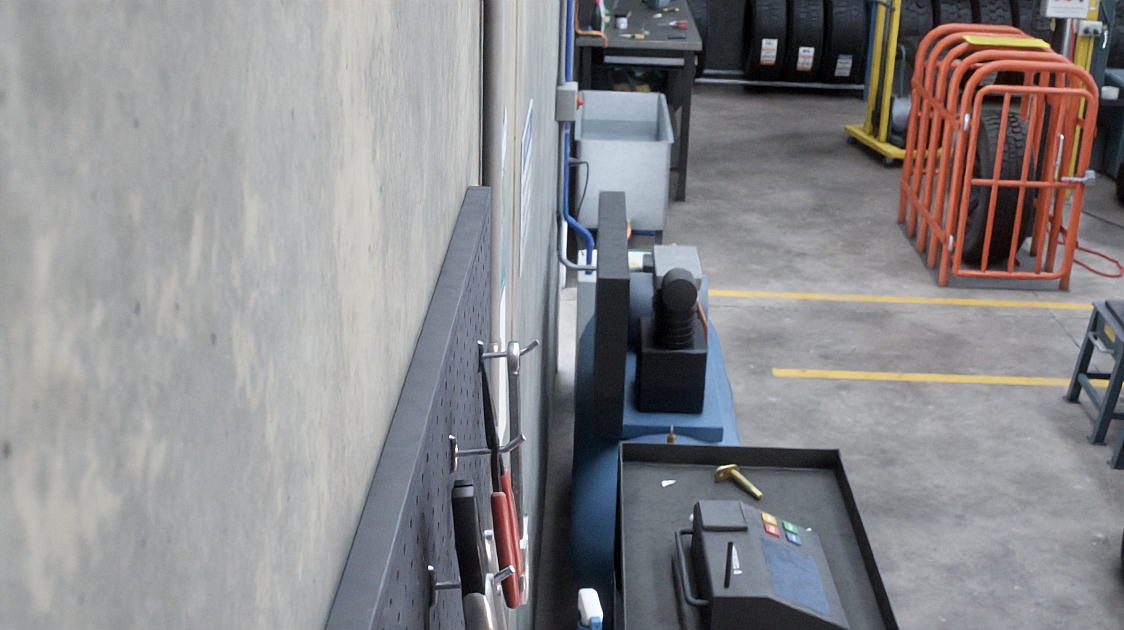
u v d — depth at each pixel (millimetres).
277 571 488
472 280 1058
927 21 10132
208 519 394
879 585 2599
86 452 293
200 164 373
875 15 10291
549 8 3227
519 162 2096
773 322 6131
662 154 6470
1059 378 5636
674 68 7662
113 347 308
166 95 340
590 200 6561
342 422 614
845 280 6679
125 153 311
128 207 315
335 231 581
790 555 2623
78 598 290
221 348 403
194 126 366
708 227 7402
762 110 10089
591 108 7471
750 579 2480
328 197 562
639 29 7838
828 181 8338
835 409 5296
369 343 685
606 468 3539
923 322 6185
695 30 7868
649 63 7652
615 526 3141
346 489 631
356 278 639
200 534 386
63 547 281
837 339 5965
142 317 328
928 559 4278
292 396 505
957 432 5134
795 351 5825
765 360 5725
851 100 10522
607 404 3525
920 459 4919
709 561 2535
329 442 584
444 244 1031
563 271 6420
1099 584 4158
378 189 696
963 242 6929
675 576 2672
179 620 367
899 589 4113
